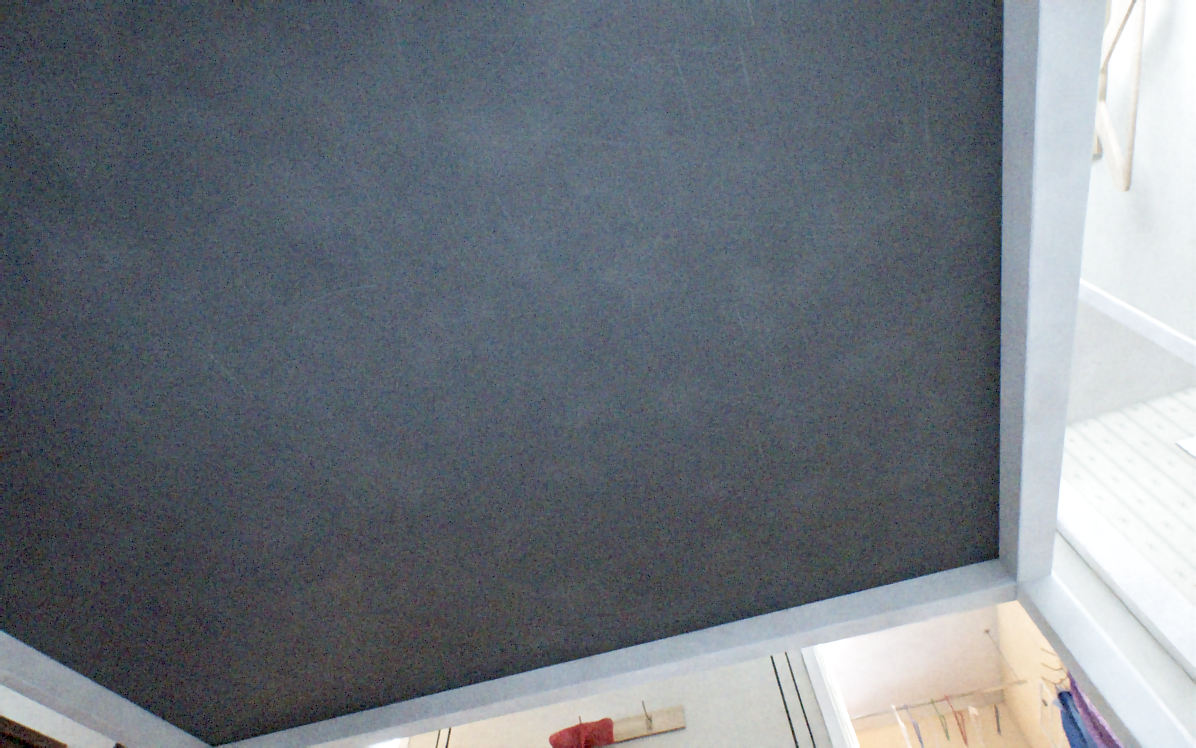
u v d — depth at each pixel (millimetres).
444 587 786
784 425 626
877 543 744
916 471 670
